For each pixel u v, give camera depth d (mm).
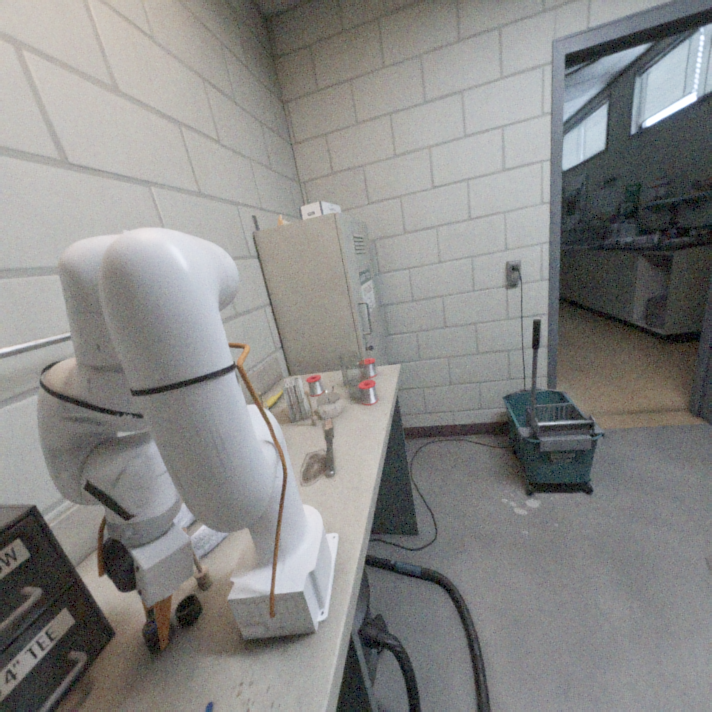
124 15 793
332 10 1542
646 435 1854
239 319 1138
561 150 1542
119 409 306
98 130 698
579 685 923
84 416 302
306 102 1696
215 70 1145
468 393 2080
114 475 326
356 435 801
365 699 544
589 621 1063
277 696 334
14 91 557
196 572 471
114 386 300
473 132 1596
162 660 389
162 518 357
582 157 5263
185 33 1008
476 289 1850
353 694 546
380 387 1062
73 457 322
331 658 357
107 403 301
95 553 584
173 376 221
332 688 338
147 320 209
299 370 1441
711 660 919
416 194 1742
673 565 1175
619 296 3535
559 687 927
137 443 343
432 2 1460
